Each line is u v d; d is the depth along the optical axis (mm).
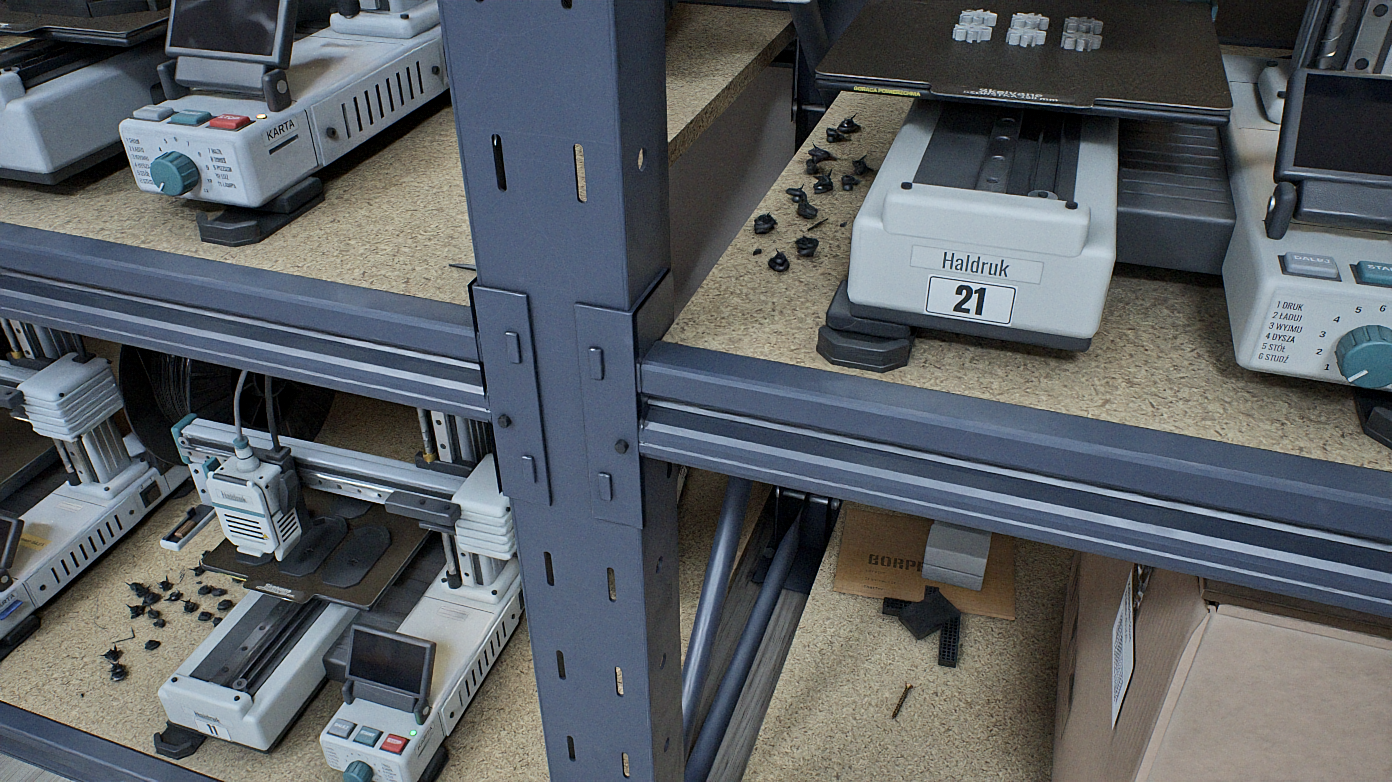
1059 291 416
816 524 1267
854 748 902
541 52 388
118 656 1000
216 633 944
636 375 454
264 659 916
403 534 1006
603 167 405
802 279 513
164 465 1162
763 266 525
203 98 588
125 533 1149
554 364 469
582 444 490
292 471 880
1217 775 521
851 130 675
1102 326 471
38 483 1157
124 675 979
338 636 962
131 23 589
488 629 953
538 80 394
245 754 908
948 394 426
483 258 450
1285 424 408
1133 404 421
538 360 471
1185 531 404
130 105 634
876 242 432
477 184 430
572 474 504
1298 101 419
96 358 1012
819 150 635
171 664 994
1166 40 527
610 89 386
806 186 607
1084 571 909
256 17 562
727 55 820
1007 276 420
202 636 1022
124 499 1118
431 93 697
